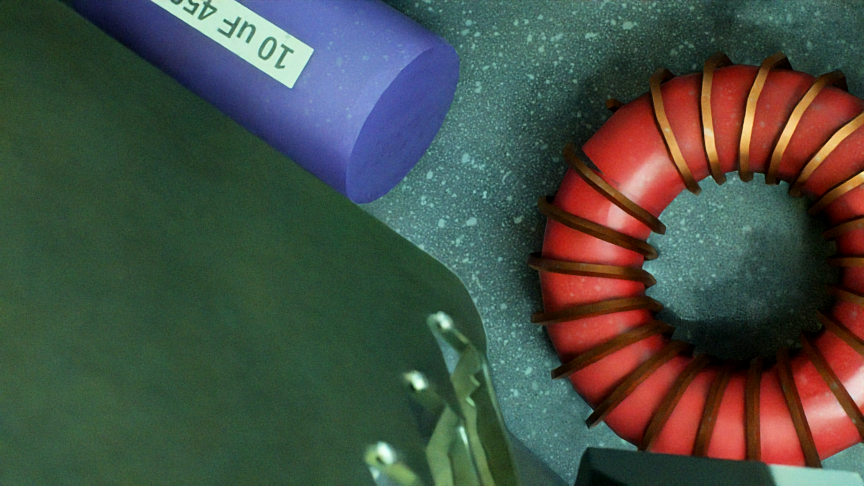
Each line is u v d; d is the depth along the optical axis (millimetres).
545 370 290
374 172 285
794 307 277
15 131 79
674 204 285
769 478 87
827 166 257
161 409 67
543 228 292
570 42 293
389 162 288
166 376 70
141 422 66
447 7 301
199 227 83
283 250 88
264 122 281
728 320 280
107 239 76
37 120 81
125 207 80
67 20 94
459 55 299
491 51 297
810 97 258
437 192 299
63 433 62
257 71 278
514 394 291
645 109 268
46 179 77
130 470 62
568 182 273
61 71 88
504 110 296
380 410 80
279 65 275
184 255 80
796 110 257
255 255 85
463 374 96
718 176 267
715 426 260
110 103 89
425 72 280
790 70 268
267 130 282
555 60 293
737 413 259
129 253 76
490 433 97
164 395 68
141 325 72
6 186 74
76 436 62
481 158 296
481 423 97
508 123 295
